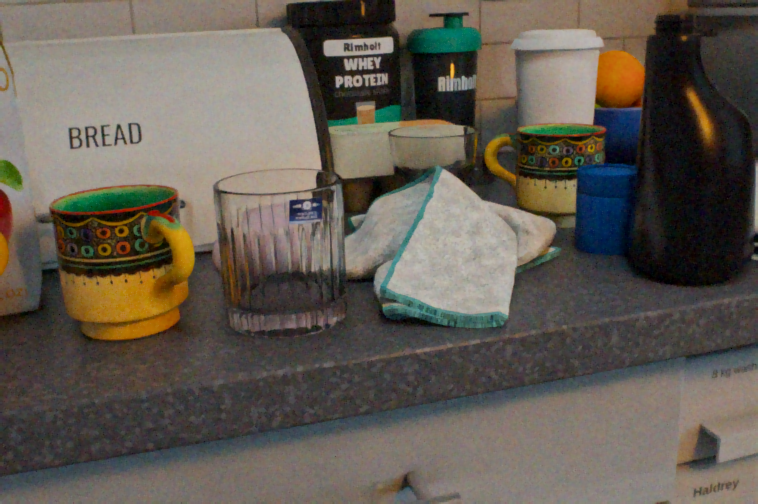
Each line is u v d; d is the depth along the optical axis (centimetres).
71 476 47.7
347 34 88.1
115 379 45.1
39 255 56.0
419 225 56.3
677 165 54.2
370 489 54.0
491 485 56.8
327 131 70.8
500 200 84.1
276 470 51.5
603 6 111.8
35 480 47.1
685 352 53.6
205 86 70.6
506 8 107.8
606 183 62.4
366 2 88.0
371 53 89.4
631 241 58.9
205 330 51.9
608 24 112.7
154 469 49.1
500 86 110.5
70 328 53.1
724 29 102.0
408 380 48.0
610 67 94.4
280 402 46.0
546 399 56.2
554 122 80.6
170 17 95.9
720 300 53.5
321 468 52.5
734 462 69.4
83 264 48.4
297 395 46.1
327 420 47.2
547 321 51.1
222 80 71.3
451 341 48.6
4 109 52.2
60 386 44.5
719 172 53.6
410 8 104.0
